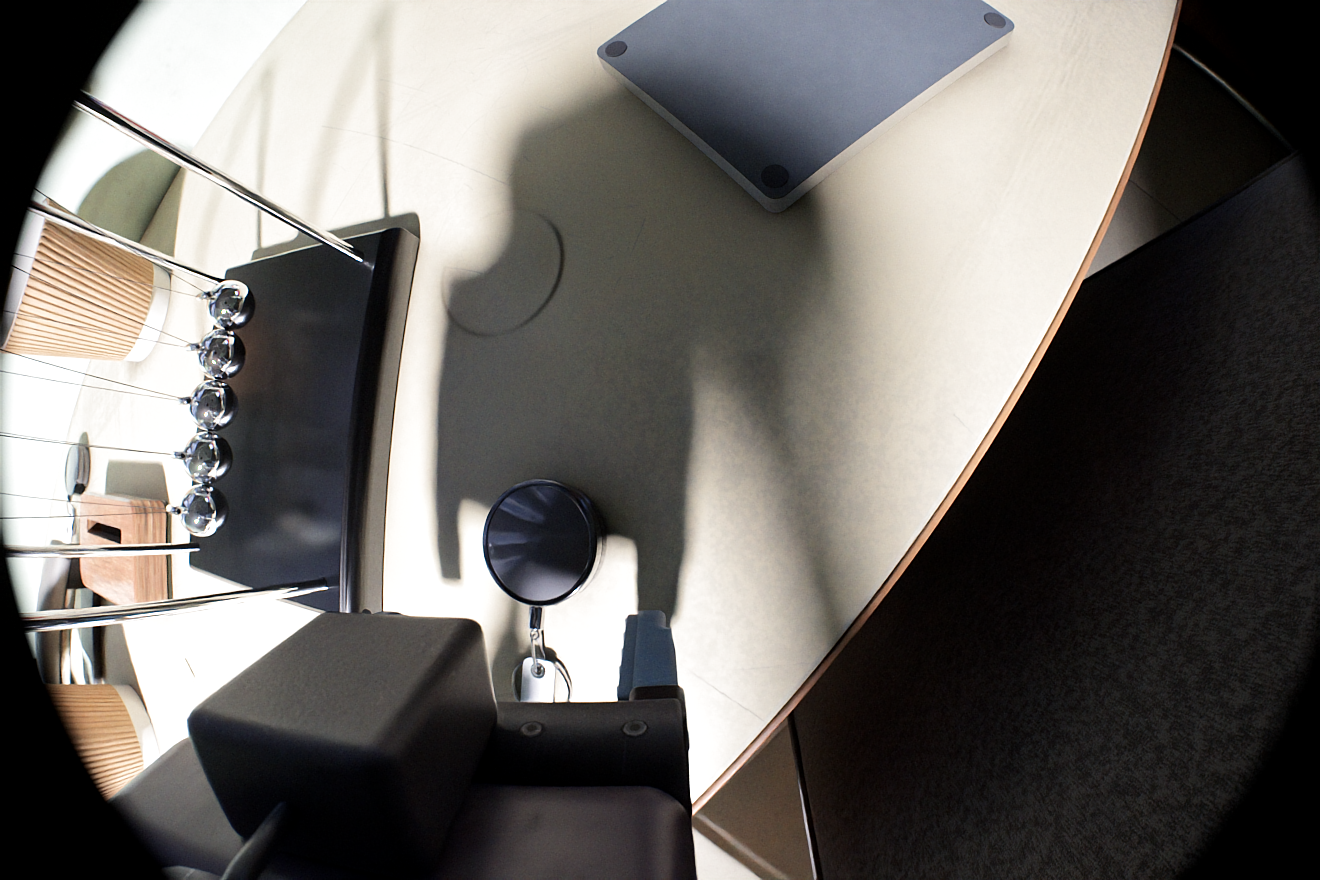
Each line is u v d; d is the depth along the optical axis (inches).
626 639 4.75
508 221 7.81
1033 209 6.20
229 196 9.94
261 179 9.67
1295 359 3.71
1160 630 4.48
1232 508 4.16
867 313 6.50
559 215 7.63
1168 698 3.76
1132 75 6.04
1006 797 5.11
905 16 6.51
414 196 8.35
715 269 7.00
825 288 6.66
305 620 7.67
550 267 7.52
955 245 6.38
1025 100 6.40
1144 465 6.29
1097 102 6.14
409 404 7.72
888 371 6.35
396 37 9.39
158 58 8.33
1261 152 29.26
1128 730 4.04
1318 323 3.38
